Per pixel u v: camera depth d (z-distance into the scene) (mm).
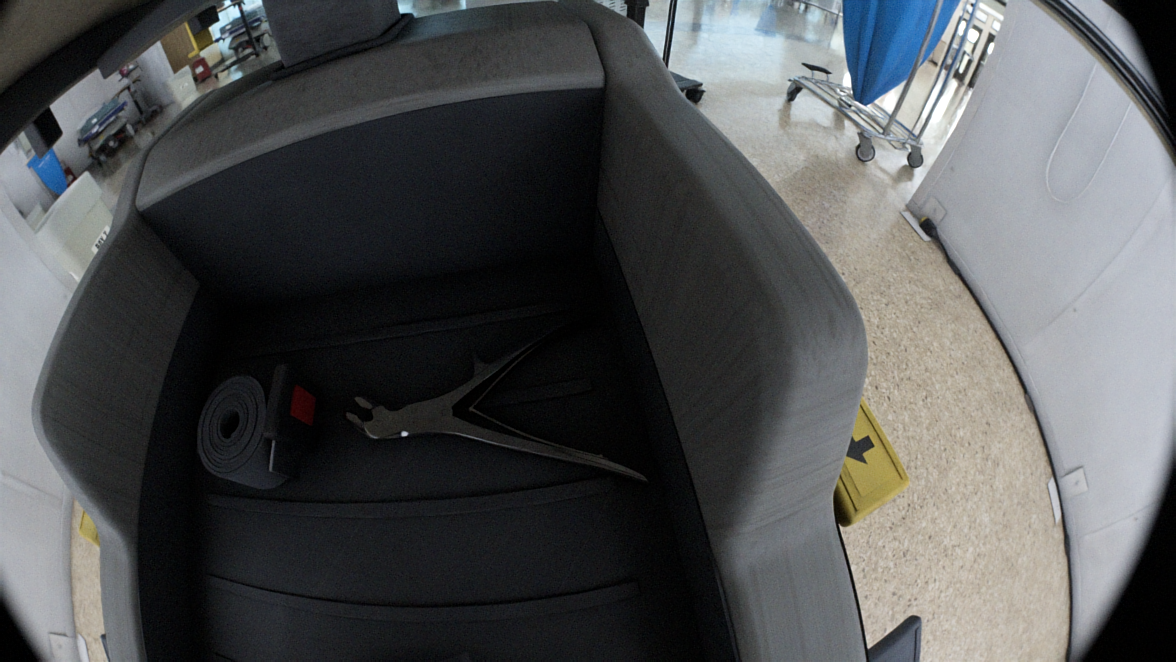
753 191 148
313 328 317
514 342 308
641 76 220
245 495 213
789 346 106
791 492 135
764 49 1730
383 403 274
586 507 228
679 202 158
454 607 181
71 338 107
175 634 100
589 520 222
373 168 244
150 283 205
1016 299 437
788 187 787
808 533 149
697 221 146
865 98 906
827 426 119
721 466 147
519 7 291
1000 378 432
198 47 304
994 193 463
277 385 218
